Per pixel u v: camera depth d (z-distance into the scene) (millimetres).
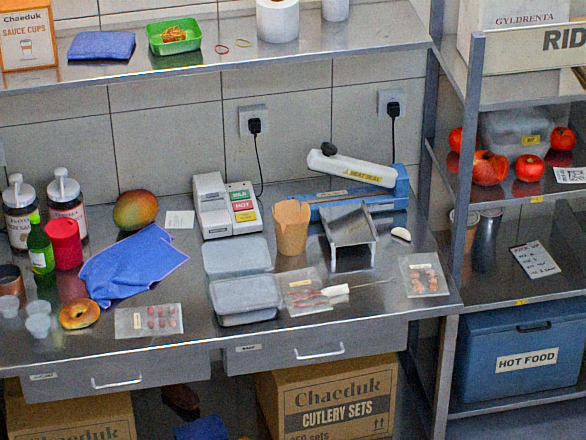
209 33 3056
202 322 3085
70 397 3083
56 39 3045
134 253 3263
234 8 3150
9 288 3138
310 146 3479
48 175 3362
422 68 3385
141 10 3101
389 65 3357
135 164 3398
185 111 3321
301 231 3218
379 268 3239
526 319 3651
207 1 3122
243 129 3352
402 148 3549
